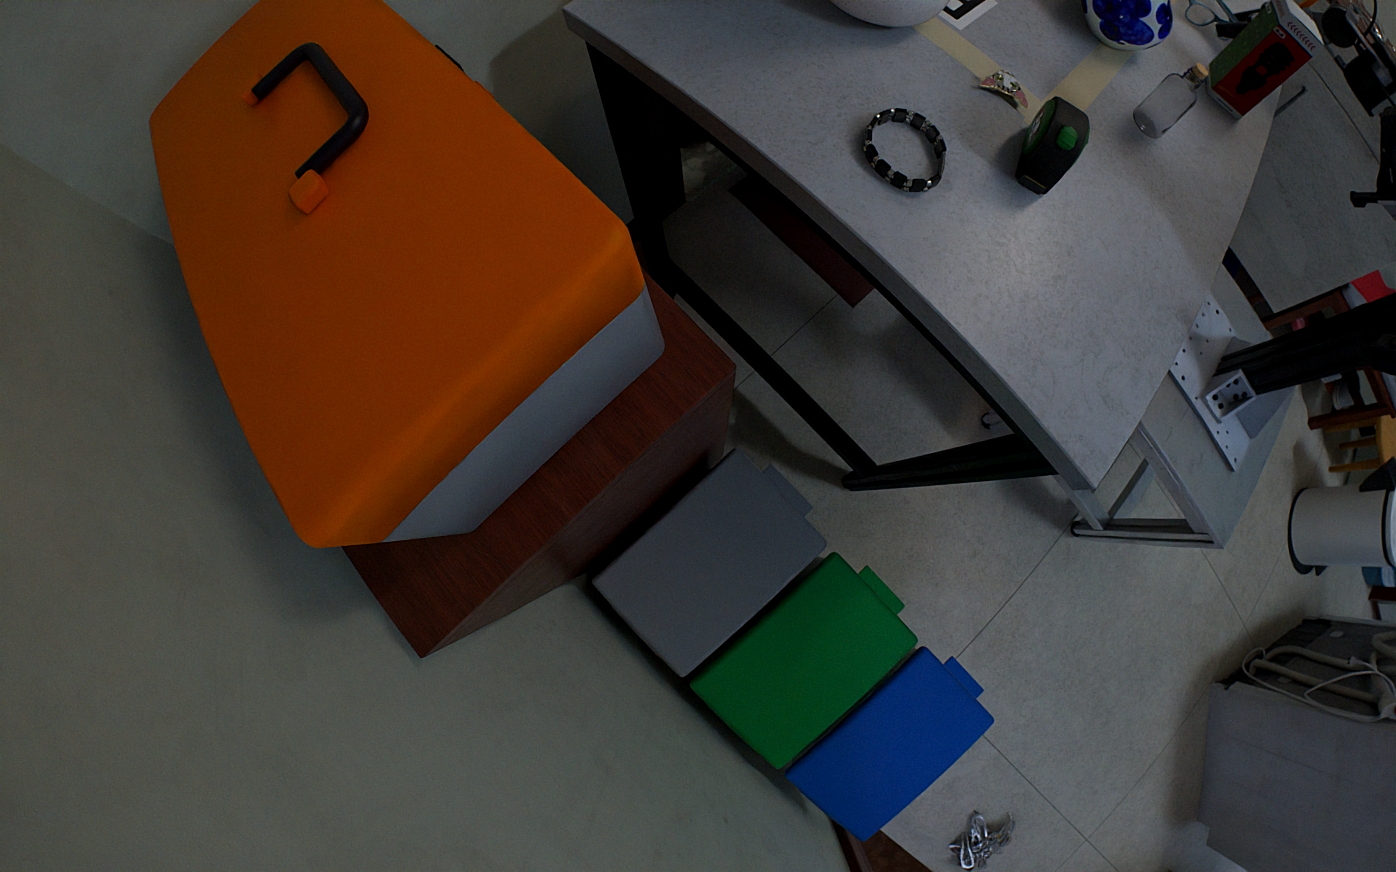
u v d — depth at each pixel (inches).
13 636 3.20
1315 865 17.67
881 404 46.47
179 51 9.93
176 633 7.09
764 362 38.65
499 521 14.07
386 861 7.53
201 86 9.32
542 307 8.06
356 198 8.42
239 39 9.56
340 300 8.09
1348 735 20.18
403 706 12.17
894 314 47.79
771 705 28.08
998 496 45.09
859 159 15.30
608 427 14.47
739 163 17.74
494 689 16.70
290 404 7.80
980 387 16.26
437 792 10.55
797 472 45.58
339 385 7.85
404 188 8.42
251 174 8.64
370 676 11.95
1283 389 22.05
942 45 16.20
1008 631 43.09
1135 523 35.63
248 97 8.68
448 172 8.45
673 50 16.06
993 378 14.52
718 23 16.28
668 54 16.03
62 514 5.59
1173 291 14.70
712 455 35.35
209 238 8.41
